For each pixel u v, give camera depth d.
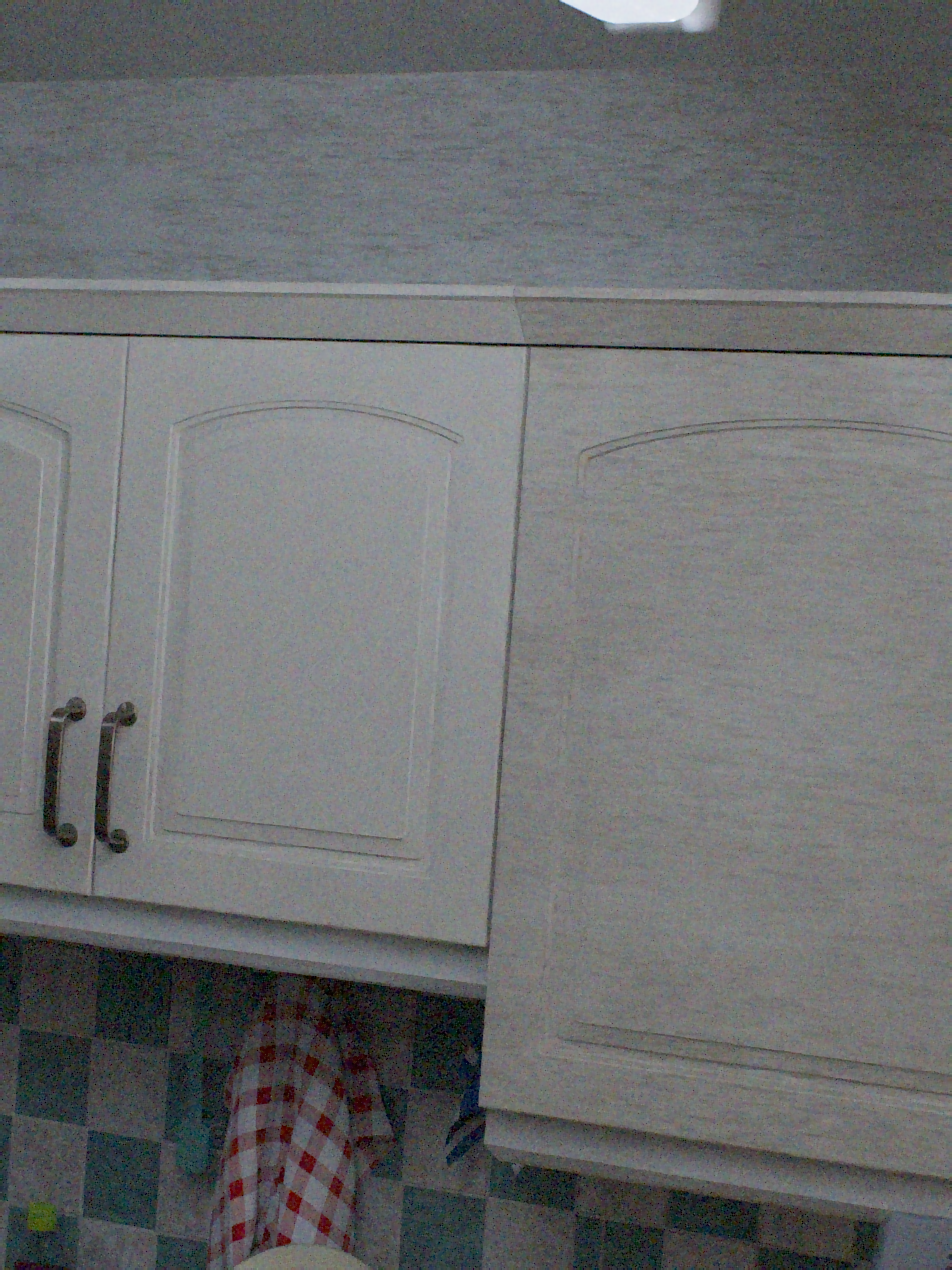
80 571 2.998
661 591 2.705
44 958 3.390
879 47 2.873
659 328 2.694
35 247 3.422
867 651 2.613
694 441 2.700
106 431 2.987
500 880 2.775
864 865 2.611
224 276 3.303
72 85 3.402
